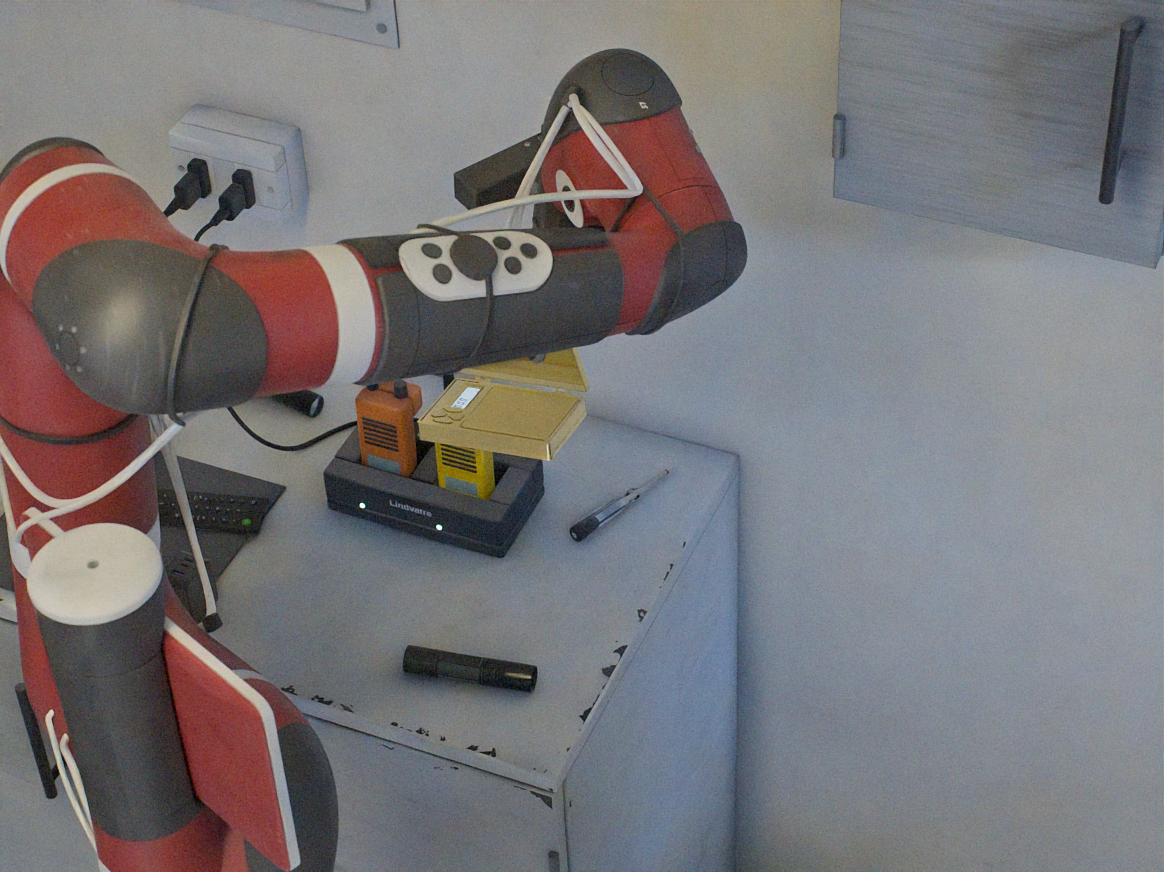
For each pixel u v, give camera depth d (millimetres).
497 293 1555
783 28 2085
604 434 2463
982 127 1964
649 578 2311
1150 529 2281
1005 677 2489
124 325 1431
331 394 2524
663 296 1634
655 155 1682
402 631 2271
